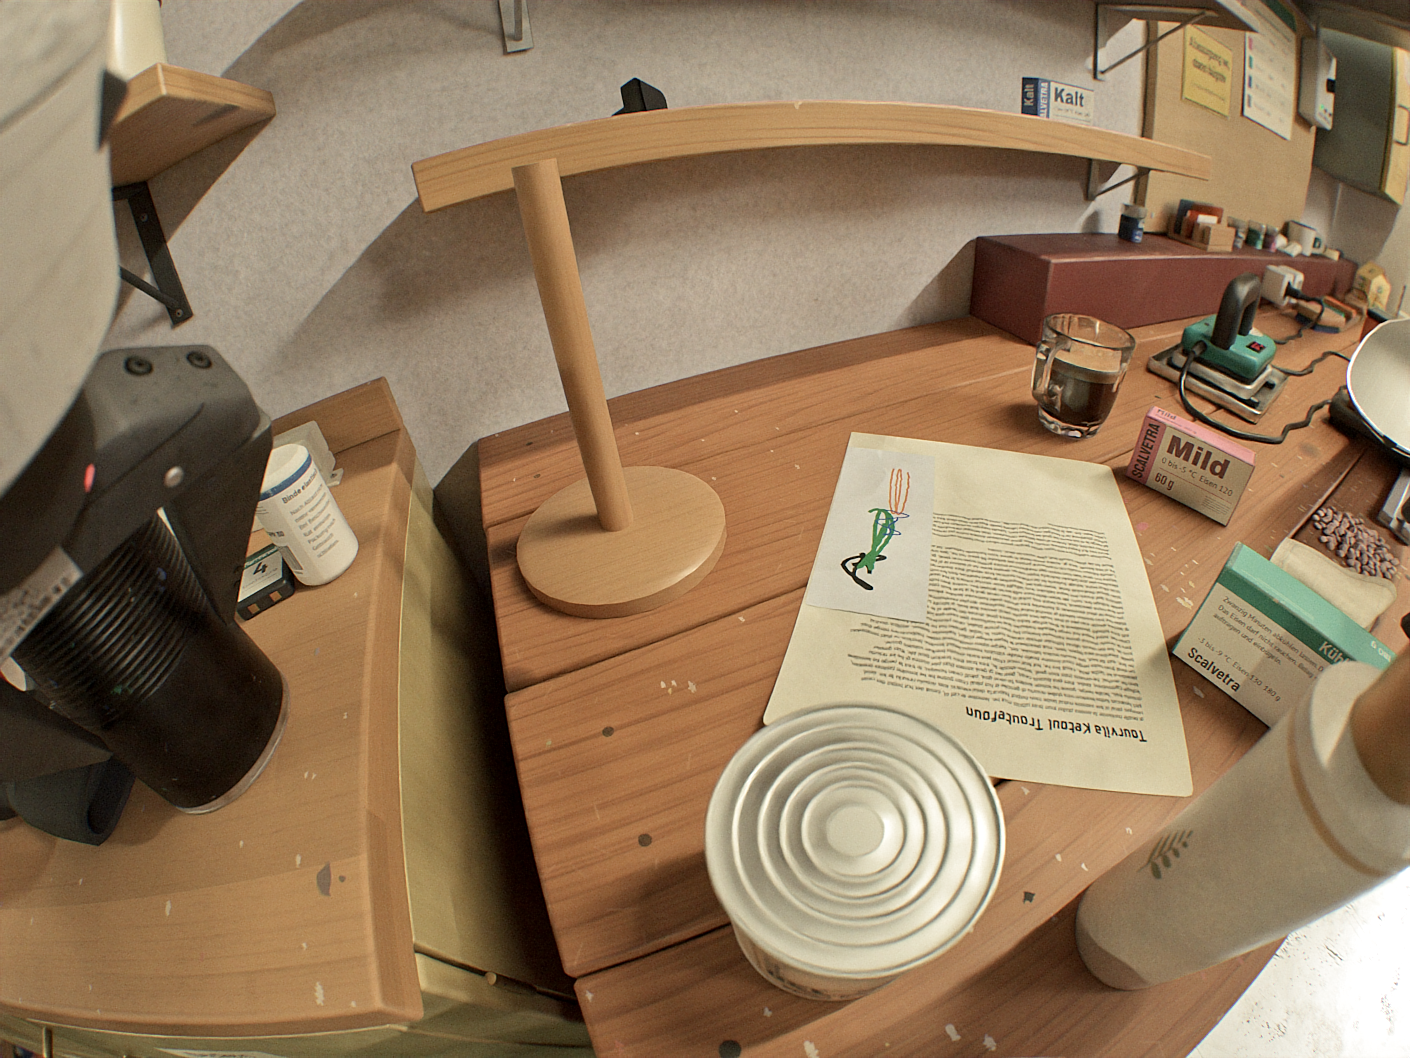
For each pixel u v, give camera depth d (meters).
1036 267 0.519
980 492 0.376
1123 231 0.606
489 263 0.429
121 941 0.124
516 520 0.405
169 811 0.183
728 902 0.124
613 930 0.191
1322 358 0.547
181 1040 0.155
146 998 0.108
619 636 0.311
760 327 0.566
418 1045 0.236
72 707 0.127
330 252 0.365
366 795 0.201
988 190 0.556
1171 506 0.344
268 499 0.259
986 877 0.120
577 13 0.326
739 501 0.395
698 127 0.306
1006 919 0.175
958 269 0.610
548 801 0.237
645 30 0.353
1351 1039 0.107
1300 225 0.750
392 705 0.266
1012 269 0.552
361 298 0.399
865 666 0.278
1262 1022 0.151
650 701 0.276
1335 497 0.326
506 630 0.322
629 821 0.228
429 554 0.445
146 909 0.141
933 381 0.512
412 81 0.313
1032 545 0.330
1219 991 0.124
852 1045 0.149
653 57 0.370
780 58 0.402
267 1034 0.131
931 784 0.143
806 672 0.279
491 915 0.270
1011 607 0.295
